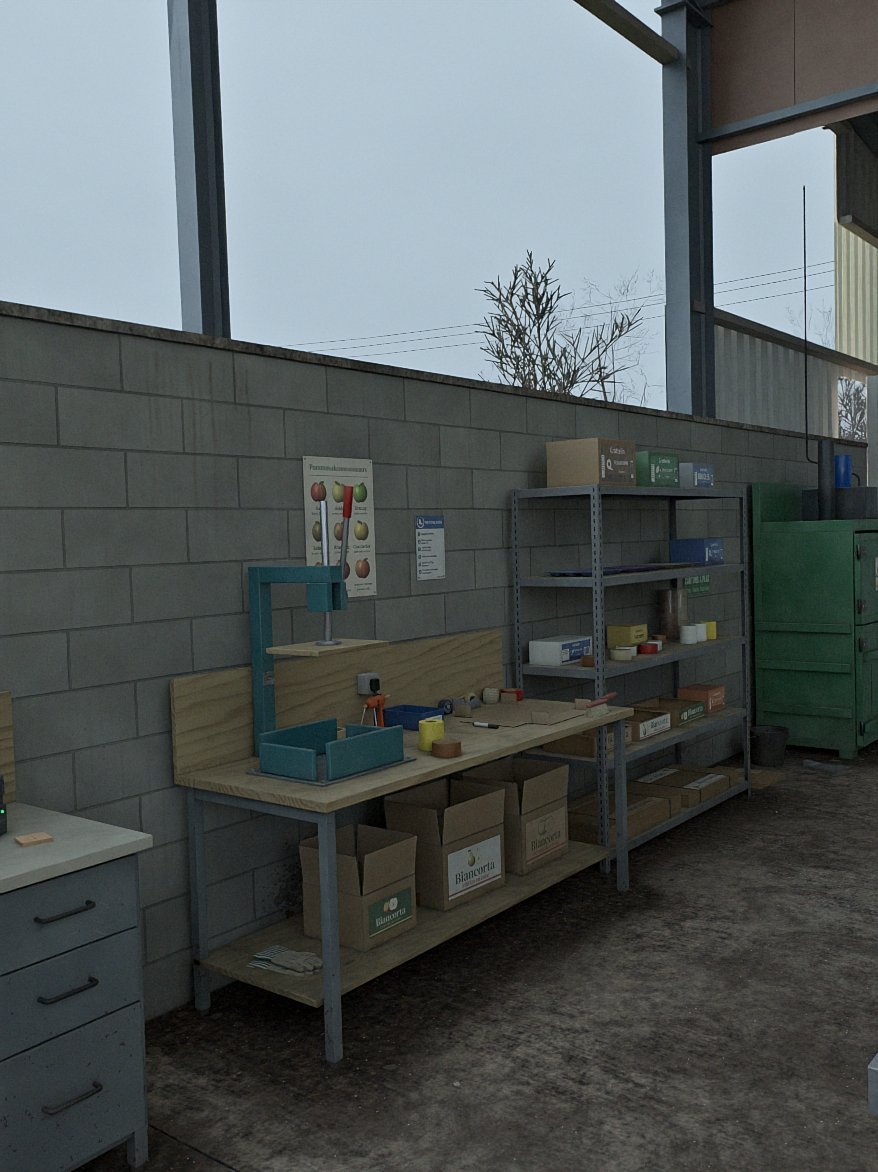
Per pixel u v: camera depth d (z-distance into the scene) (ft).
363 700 14.655
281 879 13.823
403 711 15.247
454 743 12.693
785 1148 9.374
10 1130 8.309
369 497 15.107
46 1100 8.547
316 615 14.305
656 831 18.237
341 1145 9.604
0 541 10.766
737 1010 12.031
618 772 15.802
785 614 25.350
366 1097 10.402
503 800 14.447
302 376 14.085
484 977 13.103
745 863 17.234
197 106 13.311
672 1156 9.294
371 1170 9.216
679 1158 9.263
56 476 11.254
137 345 12.047
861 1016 11.817
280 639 13.789
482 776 15.834
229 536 13.110
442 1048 11.336
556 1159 9.294
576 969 13.262
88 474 11.555
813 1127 9.686
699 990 12.571
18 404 10.916
